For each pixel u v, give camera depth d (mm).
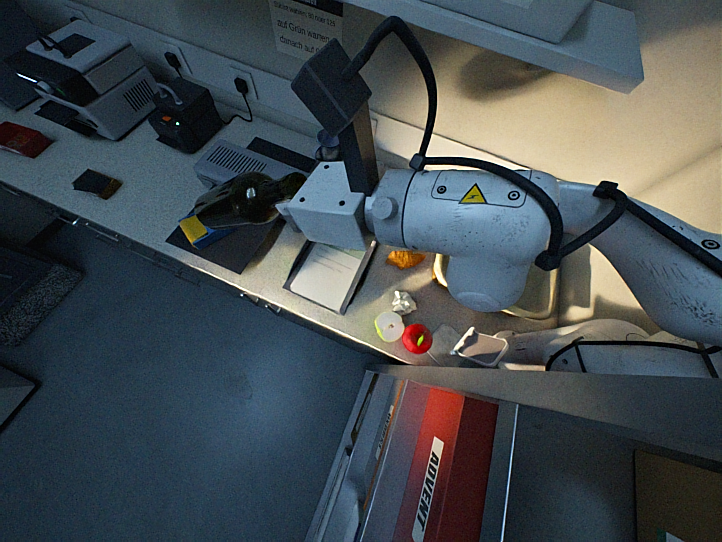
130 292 1521
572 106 558
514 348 613
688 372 284
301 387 1399
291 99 825
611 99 523
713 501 186
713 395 127
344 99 160
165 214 762
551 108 577
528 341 575
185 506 1161
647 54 451
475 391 323
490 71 562
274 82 795
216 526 1144
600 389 179
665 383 146
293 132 947
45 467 1172
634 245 206
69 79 683
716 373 271
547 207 151
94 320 1441
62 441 1215
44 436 1216
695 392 133
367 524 504
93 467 1187
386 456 552
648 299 202
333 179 255
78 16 867
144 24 813
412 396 604
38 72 672
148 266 1595
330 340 1513
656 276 191
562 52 341
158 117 784
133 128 885
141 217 751
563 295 762
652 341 318
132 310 1481
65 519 1110
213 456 1243
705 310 164
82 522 1111
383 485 531
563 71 356
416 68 615
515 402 251
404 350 665
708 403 127
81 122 817
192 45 801
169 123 778
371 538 496
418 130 742
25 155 785
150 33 821
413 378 574
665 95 487
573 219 244
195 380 1367
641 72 338
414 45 139
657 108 507
